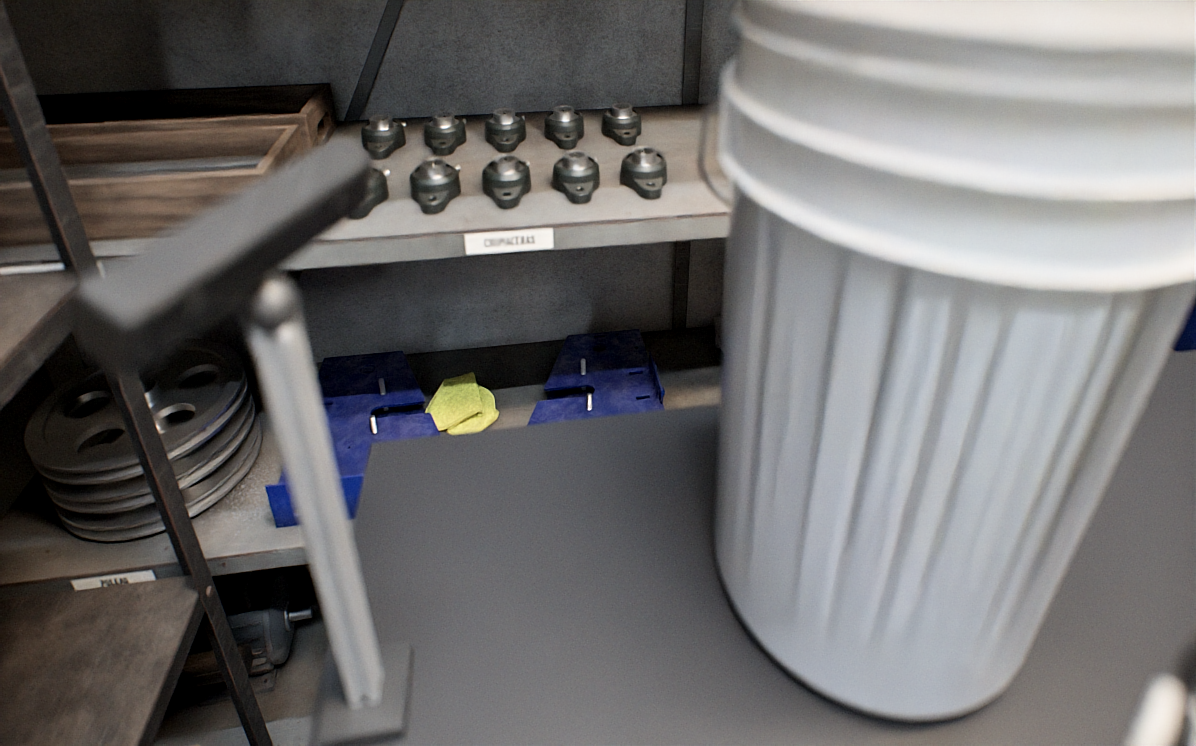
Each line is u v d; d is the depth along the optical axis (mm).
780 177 368
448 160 1013
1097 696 493
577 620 542
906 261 327
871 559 412
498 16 1147
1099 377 337
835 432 390
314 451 379
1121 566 583
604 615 545
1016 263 308
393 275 1320
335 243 805
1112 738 469
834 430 390
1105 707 486
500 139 1045
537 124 1151
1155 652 520
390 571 579
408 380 1253
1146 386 366
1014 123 283
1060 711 484
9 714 799
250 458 1117
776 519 452
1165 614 546
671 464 681
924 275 325
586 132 1117
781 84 352
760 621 503
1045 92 268
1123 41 253
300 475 385
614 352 1325
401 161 1009
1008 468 361
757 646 524
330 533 405
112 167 882
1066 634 532
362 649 452
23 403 1230
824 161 338
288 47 1119
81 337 265
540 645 524
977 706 487
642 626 537
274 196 334
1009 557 394
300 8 1097
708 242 1395
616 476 668
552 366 1348
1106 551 596
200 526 1024
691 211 866
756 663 513
